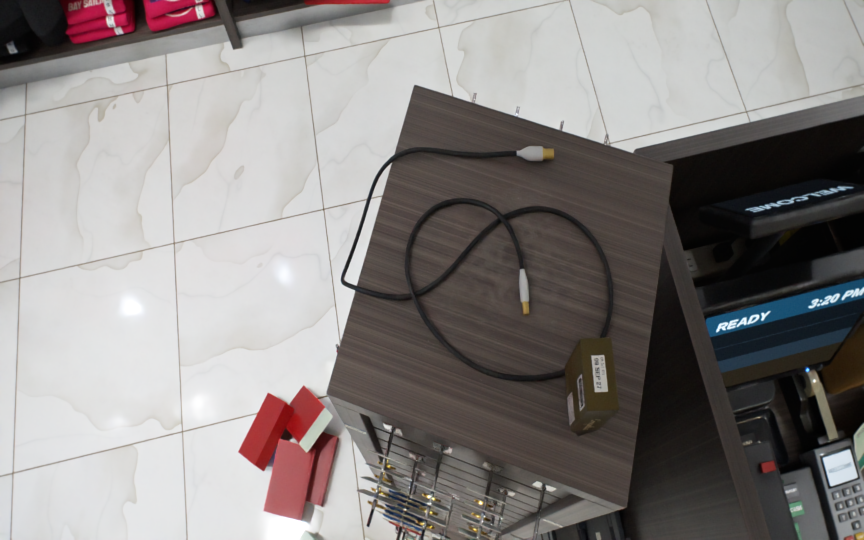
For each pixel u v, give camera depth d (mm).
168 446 2223
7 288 2408
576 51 2709
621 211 736
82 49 2595
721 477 891
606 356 566
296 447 2122
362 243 2450
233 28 2630
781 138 1035
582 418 578
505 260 719
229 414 2255
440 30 2749
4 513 2160
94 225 2484
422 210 739
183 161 2567
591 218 734
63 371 2308
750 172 1120
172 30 2616
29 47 2569
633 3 2782
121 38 2606
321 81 2676
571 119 2608
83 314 2374
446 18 2768
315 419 2080
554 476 647
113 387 2289
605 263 711
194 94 2663
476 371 681
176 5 2523
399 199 744
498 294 707
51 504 2167
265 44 2736
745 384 1187
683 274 952
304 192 2519
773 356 1129
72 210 2505
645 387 1119
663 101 2629
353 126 2609
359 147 2579
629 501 1293
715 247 1338
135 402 2271
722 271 1353
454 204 741
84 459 2212
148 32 2613
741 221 942
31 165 2567
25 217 2497
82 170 2558
